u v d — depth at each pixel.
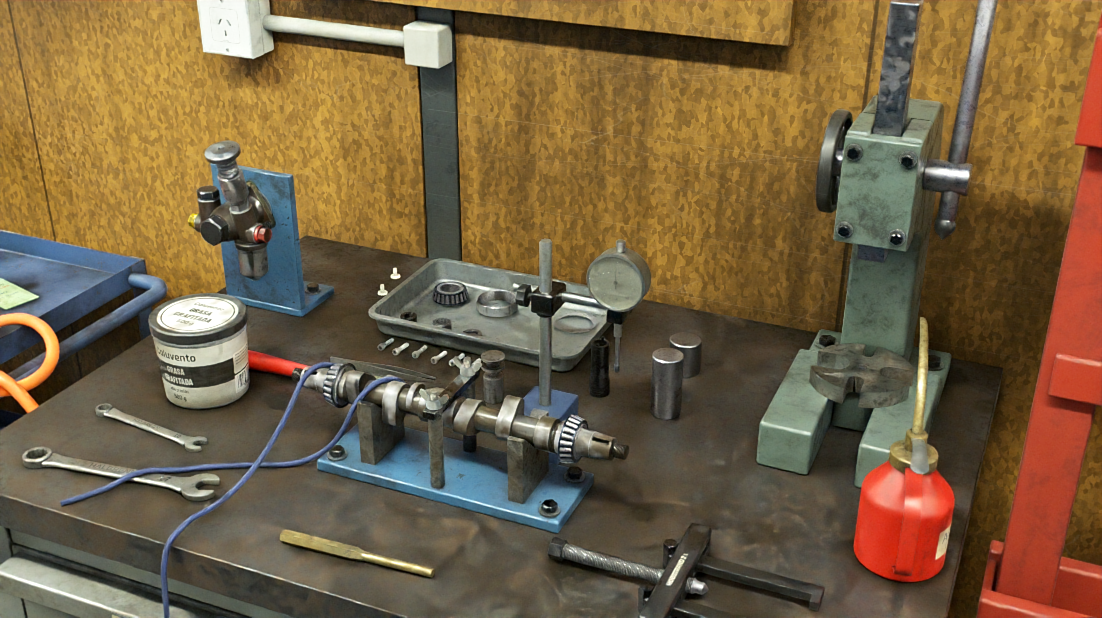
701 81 1.439
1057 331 1.086
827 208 1.200
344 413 1.340
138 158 1.837
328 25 1.590
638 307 1.569
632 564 1.083
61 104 1.854
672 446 1.285
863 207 1.159
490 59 1.537
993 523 1.523
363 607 1.066
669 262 1.554
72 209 1.935
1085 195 1.030
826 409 1.271
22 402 1.511
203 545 1.136
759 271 1.509
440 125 1.605
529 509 1.166
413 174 1.653
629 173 1.525
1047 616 1.182
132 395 1.372
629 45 1.456
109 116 1.826
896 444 1.083
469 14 1.523
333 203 1.727
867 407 1.258
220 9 1.609
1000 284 1.398
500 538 1.146
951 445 1.289
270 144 1.729
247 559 1.118
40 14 1.798
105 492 1.210
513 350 1.425
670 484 1.224
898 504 1.065
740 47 1.404
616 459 1.263
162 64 1.747
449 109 1.590
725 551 1.130
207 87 1.732
